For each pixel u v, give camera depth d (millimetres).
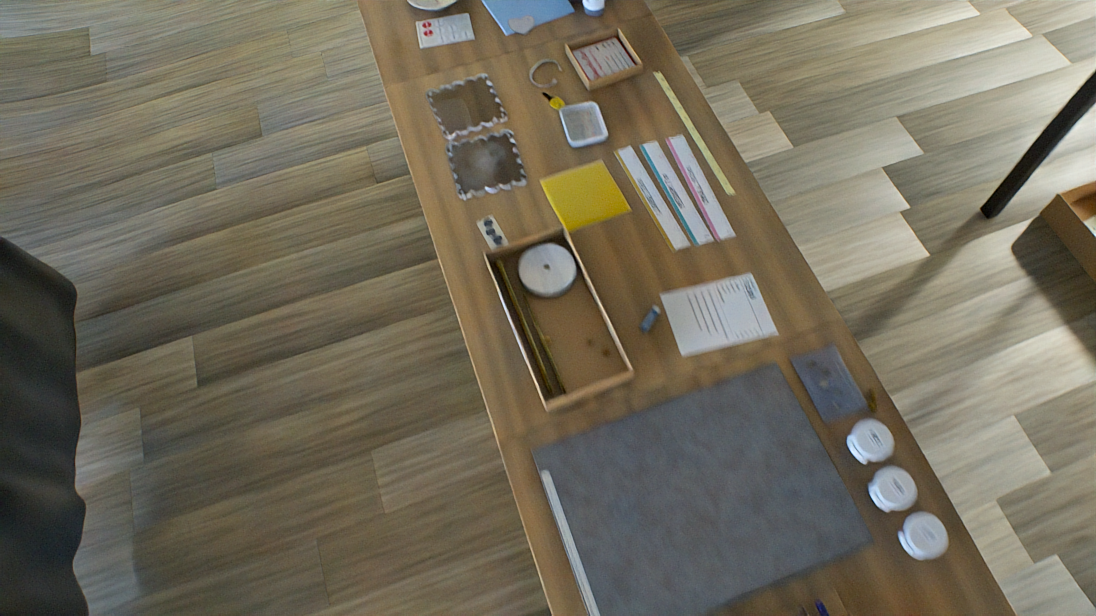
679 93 1217
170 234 2194
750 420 926
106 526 1760
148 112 2455
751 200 1105
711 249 1063
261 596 1676
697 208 1100
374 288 2083
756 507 873
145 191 2281
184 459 1843
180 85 2514
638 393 954
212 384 1946
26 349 1762
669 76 1237
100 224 2222
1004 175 2238
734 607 824
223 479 1816
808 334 991
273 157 2334
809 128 2344
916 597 822
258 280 2105
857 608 819
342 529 1751
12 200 2277
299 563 1713
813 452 904
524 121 1194
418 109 1212
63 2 2751
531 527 873
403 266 2118
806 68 2478
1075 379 1895
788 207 2191
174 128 2412
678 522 866
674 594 827
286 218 2212
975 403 1871
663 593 828
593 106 1198
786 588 832
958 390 1890
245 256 2147
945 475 1780
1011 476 1773
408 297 2066
